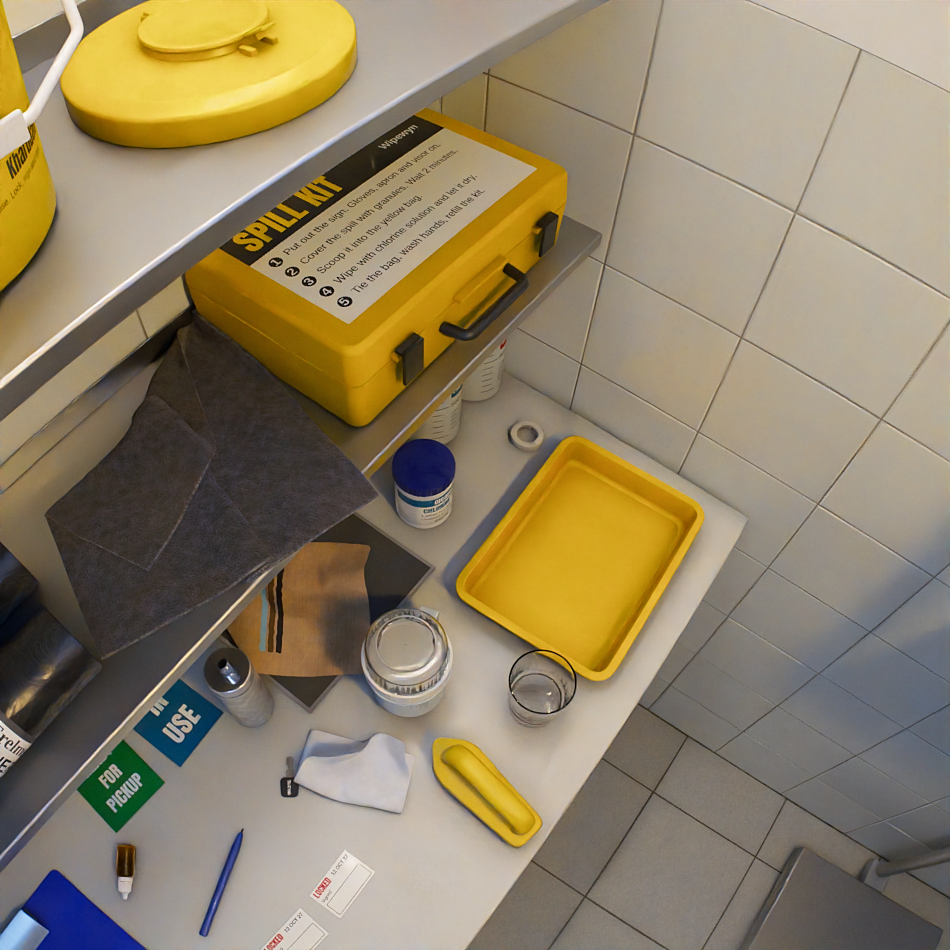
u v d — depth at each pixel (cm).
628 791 176.6
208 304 75.0
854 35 60.3
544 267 88.7
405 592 105.2
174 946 78.2
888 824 154.2
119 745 90.9
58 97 46.0
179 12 45.7
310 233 73.8
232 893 82.4
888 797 146.4
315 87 44.0
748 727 163.1
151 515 67.4
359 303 68.8
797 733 151.5
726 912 160.6
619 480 115.7
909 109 61.8
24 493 68.7
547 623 103.8
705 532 113.2
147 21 44.7
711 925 158.9
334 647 100.0
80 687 56.1
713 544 112.2
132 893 81.1
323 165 43.7
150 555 65.2
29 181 34.5
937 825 141.7
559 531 111.7
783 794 175.7
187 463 68.8
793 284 83.8
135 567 64.9
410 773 92.0
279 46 44.5
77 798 86.7
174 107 40.9
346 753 91.5
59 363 34.8
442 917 82.7
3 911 77.6
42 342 33.7
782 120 71.0
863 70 62.1
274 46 44.4
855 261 76.7
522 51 83.7
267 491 69.9
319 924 81.3
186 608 63.2
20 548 65.5
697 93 74.7
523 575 107.6
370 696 97.4
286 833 87.0
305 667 98.2
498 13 53.8
